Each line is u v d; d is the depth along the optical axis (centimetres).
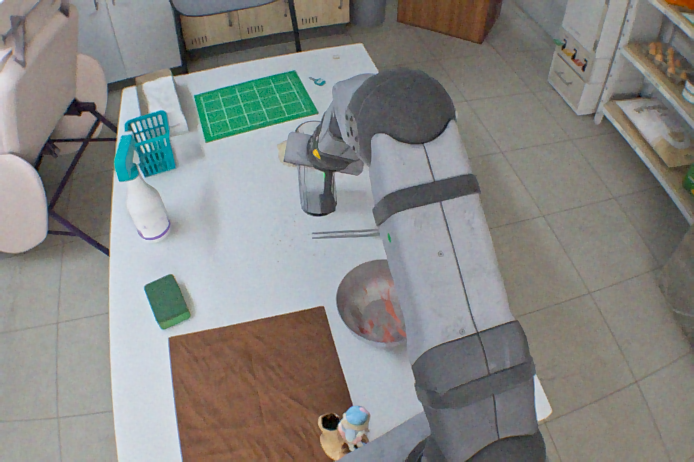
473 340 36.2
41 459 139.3
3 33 114.5
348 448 77.0
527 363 36.6
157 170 119.6
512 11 323.1
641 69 199.0
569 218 205.1
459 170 38.8
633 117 219.9
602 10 202.0
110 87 267.8
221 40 275.8
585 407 152.8
